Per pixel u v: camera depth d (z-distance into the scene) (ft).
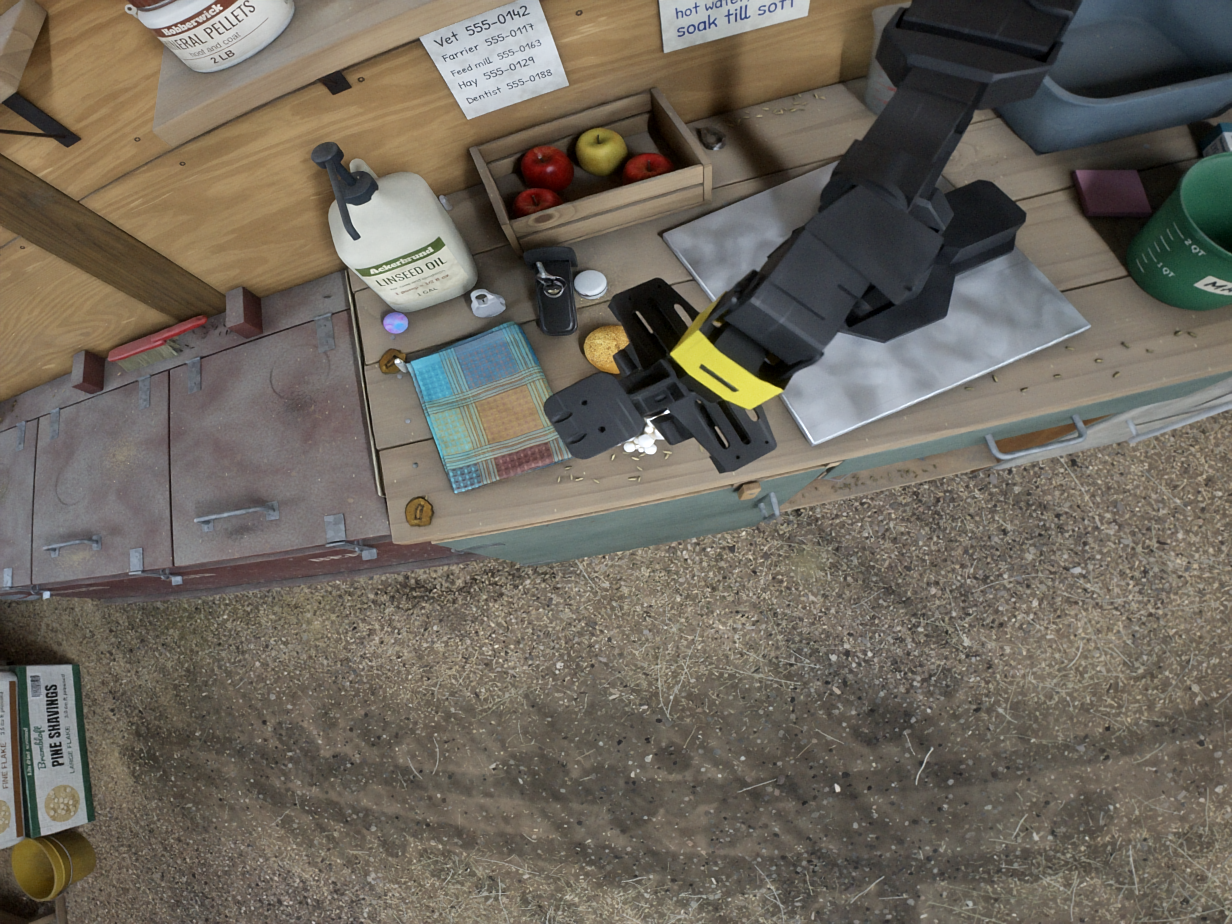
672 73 2.390
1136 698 2.835
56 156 2.624
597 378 1.119
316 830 5.332
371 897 4.879
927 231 0.812
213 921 5.444
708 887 3.770
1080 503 3.367
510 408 2.669
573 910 4.134
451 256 2.675
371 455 3.389
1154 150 1.632
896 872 3.226
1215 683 2.599
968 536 3.715
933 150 0.842
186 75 1.801
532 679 4.968
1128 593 3.049
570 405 1.145
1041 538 3.449
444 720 5.182
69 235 3.218
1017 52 0.837
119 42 2.071
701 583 4.593
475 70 2.370
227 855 5.635
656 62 2.330
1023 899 2.770
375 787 5.241
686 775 4.155
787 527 4.400
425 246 2.546
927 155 0.844
